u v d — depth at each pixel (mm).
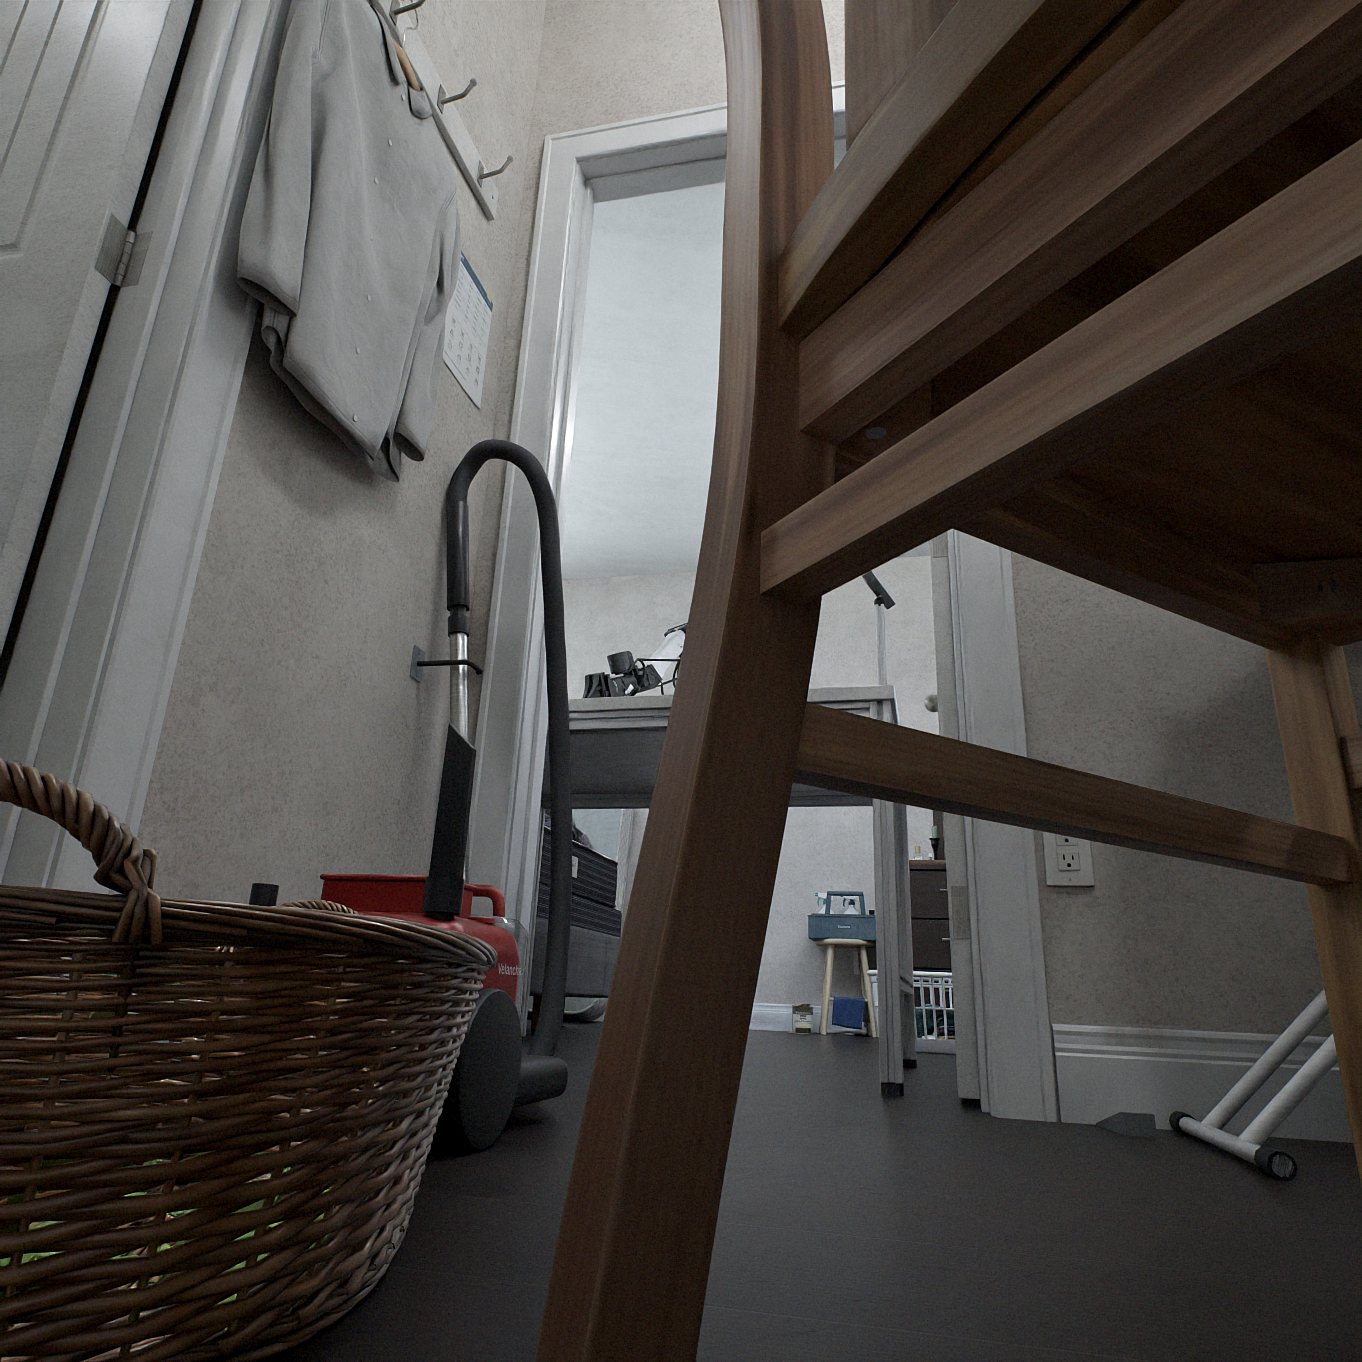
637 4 2397
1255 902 1410
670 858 298
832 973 5003
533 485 1783
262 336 1252
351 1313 447
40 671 1021
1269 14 227
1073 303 362
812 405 369
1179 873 1447
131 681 1046
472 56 2021
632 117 2268
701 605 349
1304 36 218
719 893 298
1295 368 398
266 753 1283
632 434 4560
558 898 1567
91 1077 707
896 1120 1297
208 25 1367
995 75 274
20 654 1051
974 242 304
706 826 302
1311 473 479
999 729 1570
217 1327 367
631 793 2877
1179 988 1397
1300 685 588
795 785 2675
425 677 1719
